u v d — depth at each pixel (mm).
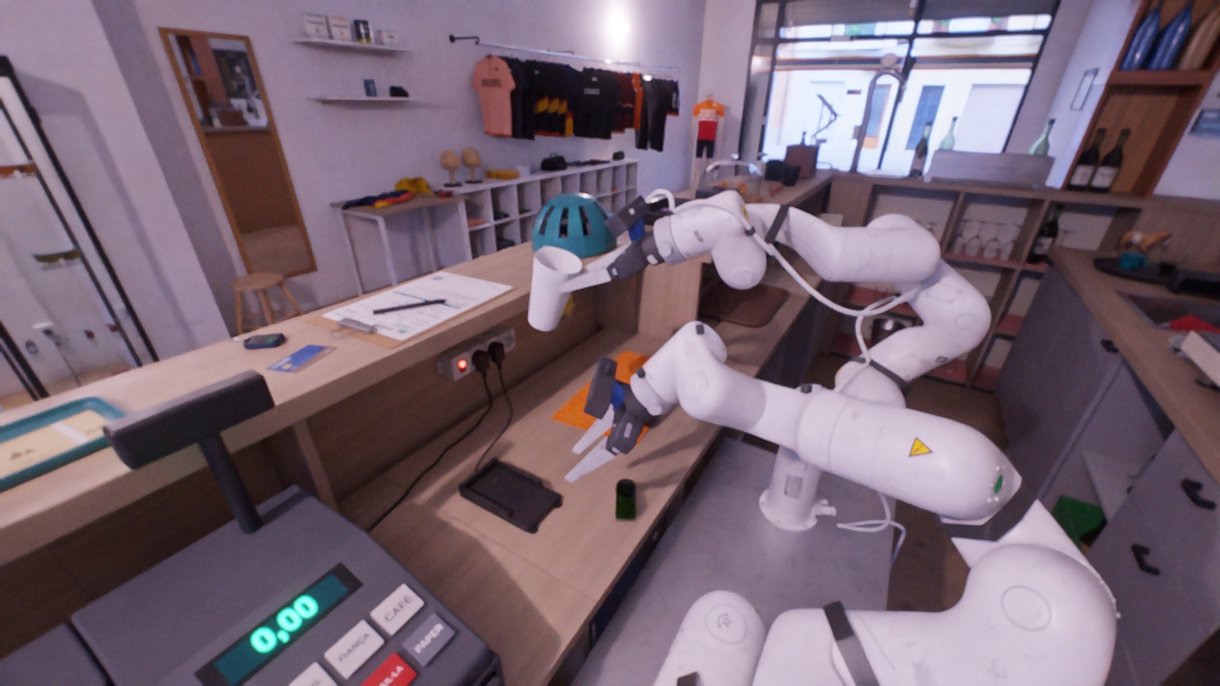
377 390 961
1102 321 1651
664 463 1022
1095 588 320
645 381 674
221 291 3269
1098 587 326
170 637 488
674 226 716
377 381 756
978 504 398
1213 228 2172
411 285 1030
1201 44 2083
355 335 812
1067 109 5629
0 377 2629
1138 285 1929
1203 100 2113
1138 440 1597
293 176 3465
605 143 6699
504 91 4330
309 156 3522
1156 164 2304
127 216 2470
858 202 2857
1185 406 1137
